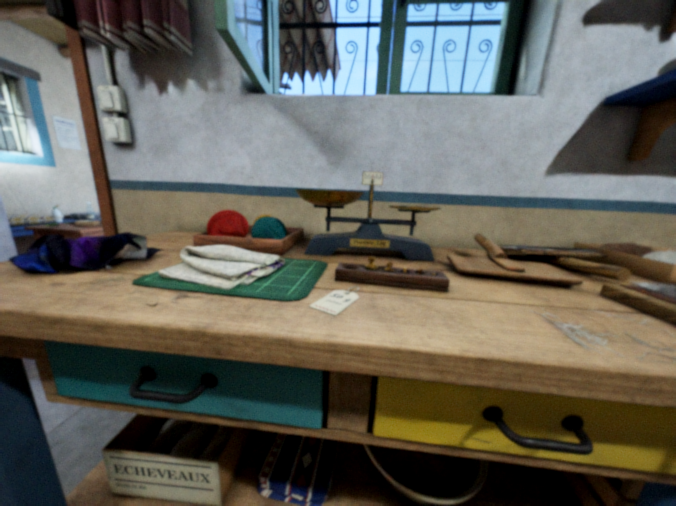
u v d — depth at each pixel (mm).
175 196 866
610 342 277
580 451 262
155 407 361
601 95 673
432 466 616
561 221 759
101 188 883
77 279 391
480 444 318
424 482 622
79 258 426
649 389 233
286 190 821
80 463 807
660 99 617
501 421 290
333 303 342
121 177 870
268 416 343
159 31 660
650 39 635
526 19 765
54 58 3062
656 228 736
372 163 775
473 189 763
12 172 2760
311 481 581
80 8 641
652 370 233
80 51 780
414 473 610
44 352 365
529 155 726
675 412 281
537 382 243
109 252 456
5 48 2647
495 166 742
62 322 286
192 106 789
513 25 771
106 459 548
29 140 2962
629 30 635
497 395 299
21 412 441
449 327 294
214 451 622
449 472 611
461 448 330
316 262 539
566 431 301
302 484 572
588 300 397
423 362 251
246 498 578
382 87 846
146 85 787
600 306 376
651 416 285
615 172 713
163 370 342
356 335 269
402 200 792
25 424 447
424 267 548
